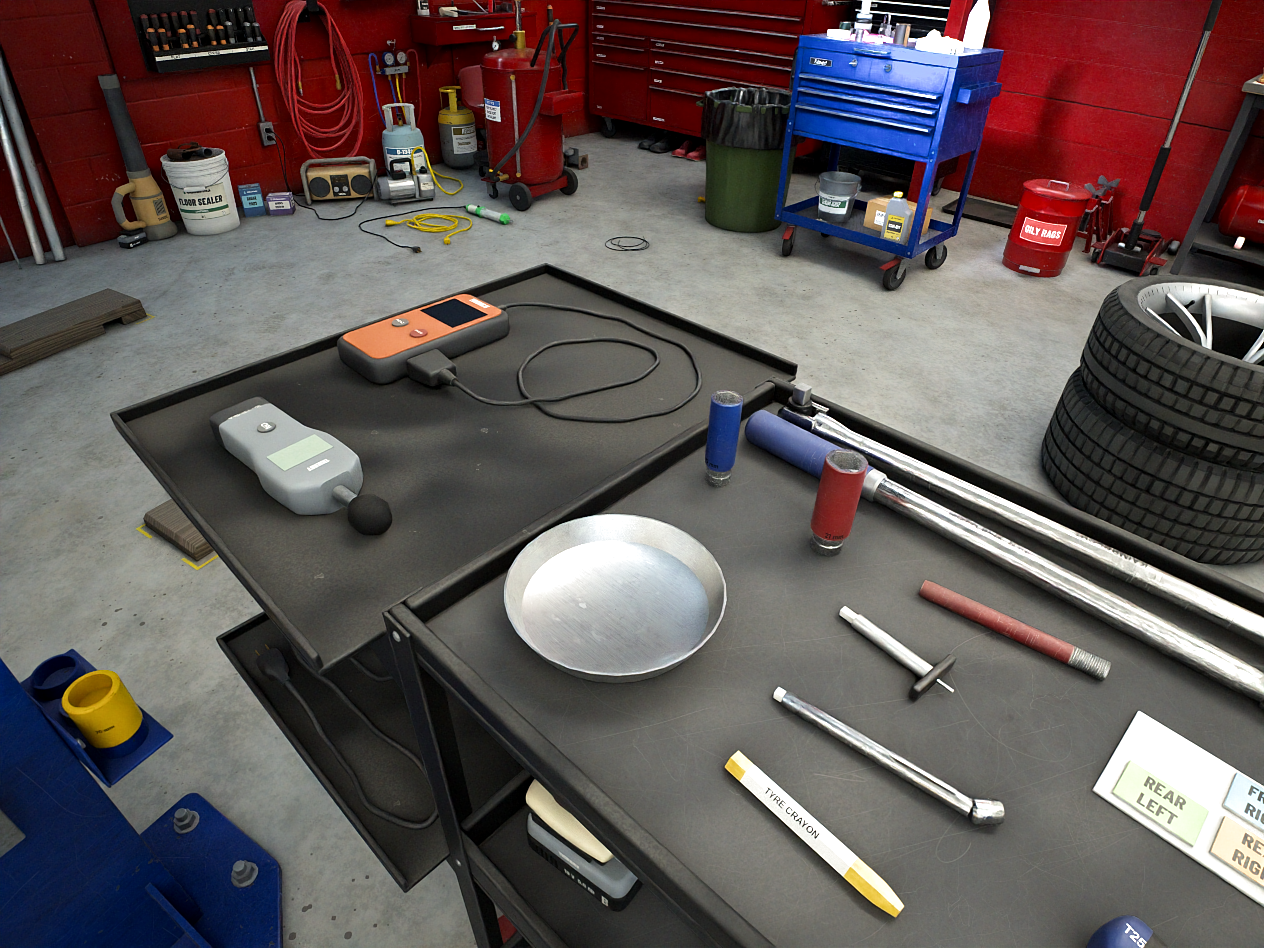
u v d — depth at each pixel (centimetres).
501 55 362.9
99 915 91.7
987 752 43.3
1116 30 364.5
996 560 55.2
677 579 52.8
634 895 66.4
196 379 244.2
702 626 48.8
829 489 53.2
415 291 307.0
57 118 317.1
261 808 125.2
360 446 67.8
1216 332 197.8
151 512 182.3
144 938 99.7
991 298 318.1
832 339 279.8
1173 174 374.5
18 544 176.6
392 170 396.0
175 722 138.2
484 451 67.6
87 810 85.7
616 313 92.7
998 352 275.4
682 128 489.2
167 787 127.4
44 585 165.8
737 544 57.9
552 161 393.9
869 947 34.5
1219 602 50.6
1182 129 363.4
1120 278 345.0
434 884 116.1
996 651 49.6
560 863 67.1
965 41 285.7
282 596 52.4
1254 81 299.5
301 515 59.7
